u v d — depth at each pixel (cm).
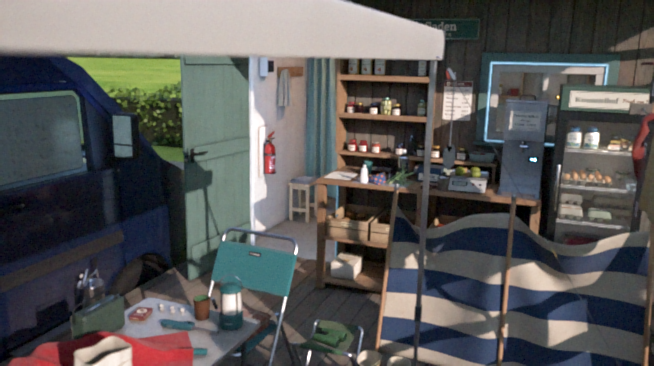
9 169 338.2
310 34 100.2
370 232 423.7
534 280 266.9
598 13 388.8
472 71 427.0
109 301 223.2
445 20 425.0
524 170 404.8
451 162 224.2
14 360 188.2
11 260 335.9
